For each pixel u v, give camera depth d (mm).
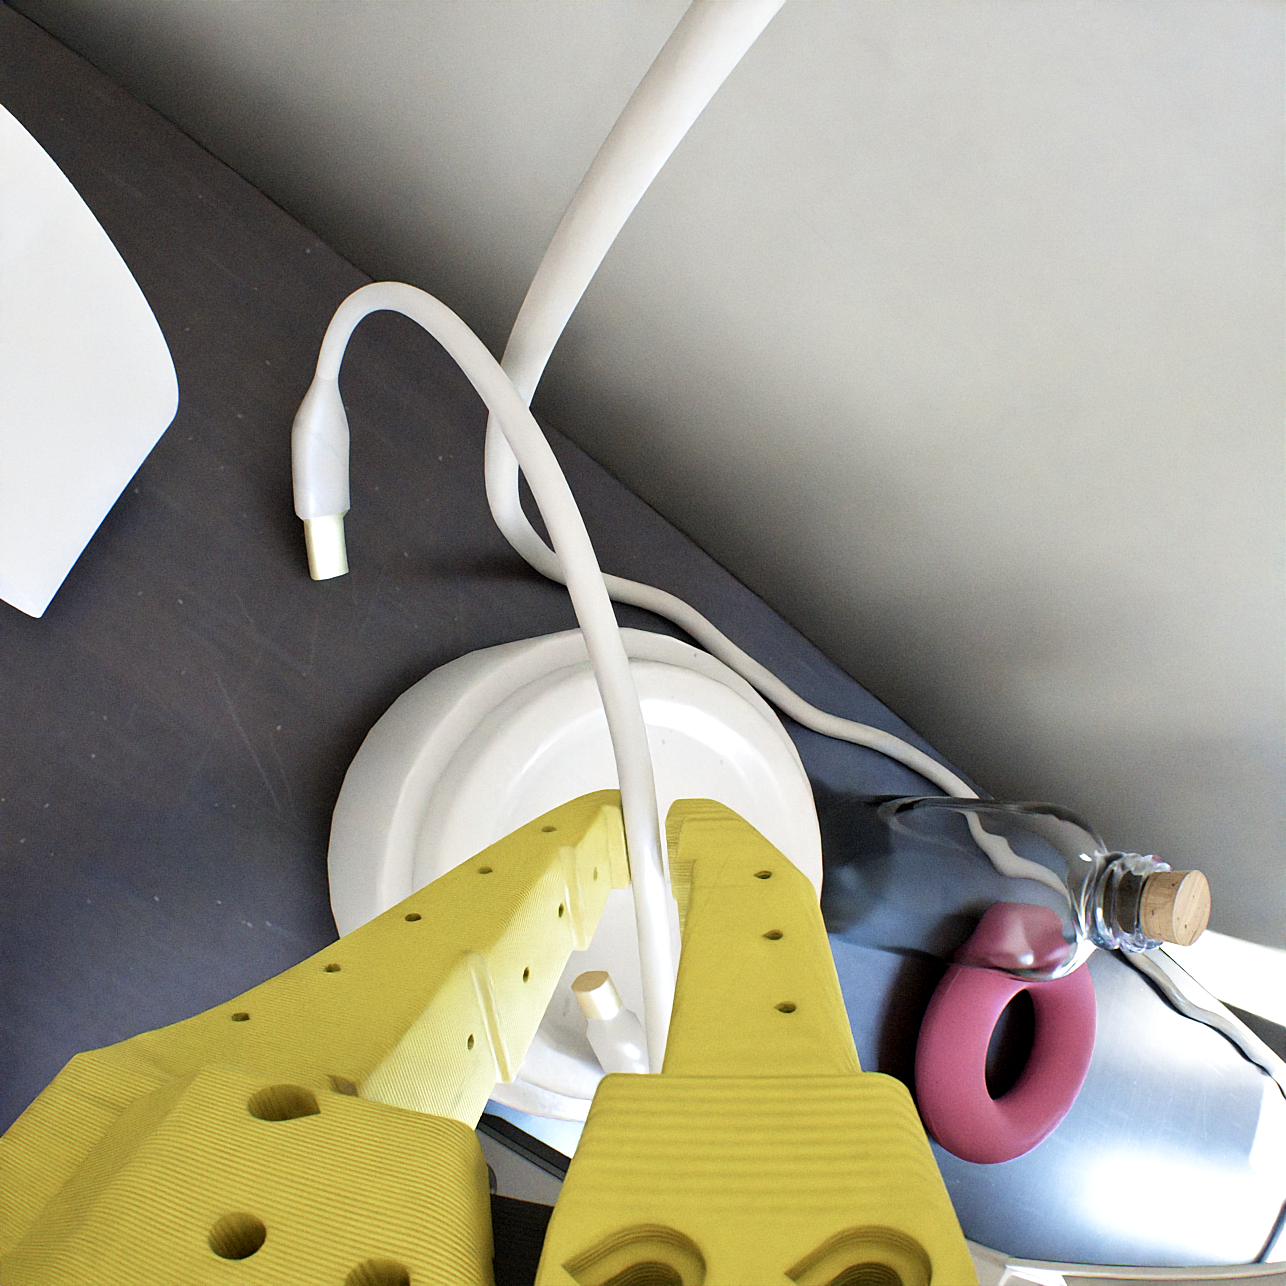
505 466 151
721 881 93
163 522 181
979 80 136
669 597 231
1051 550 230
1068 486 208
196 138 243
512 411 108
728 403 244
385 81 196
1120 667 256
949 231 166
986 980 256
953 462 221
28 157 90
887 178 162
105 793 170
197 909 177
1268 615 206
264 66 206
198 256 187
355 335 204
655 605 229
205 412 186
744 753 188
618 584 224
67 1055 159
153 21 203
